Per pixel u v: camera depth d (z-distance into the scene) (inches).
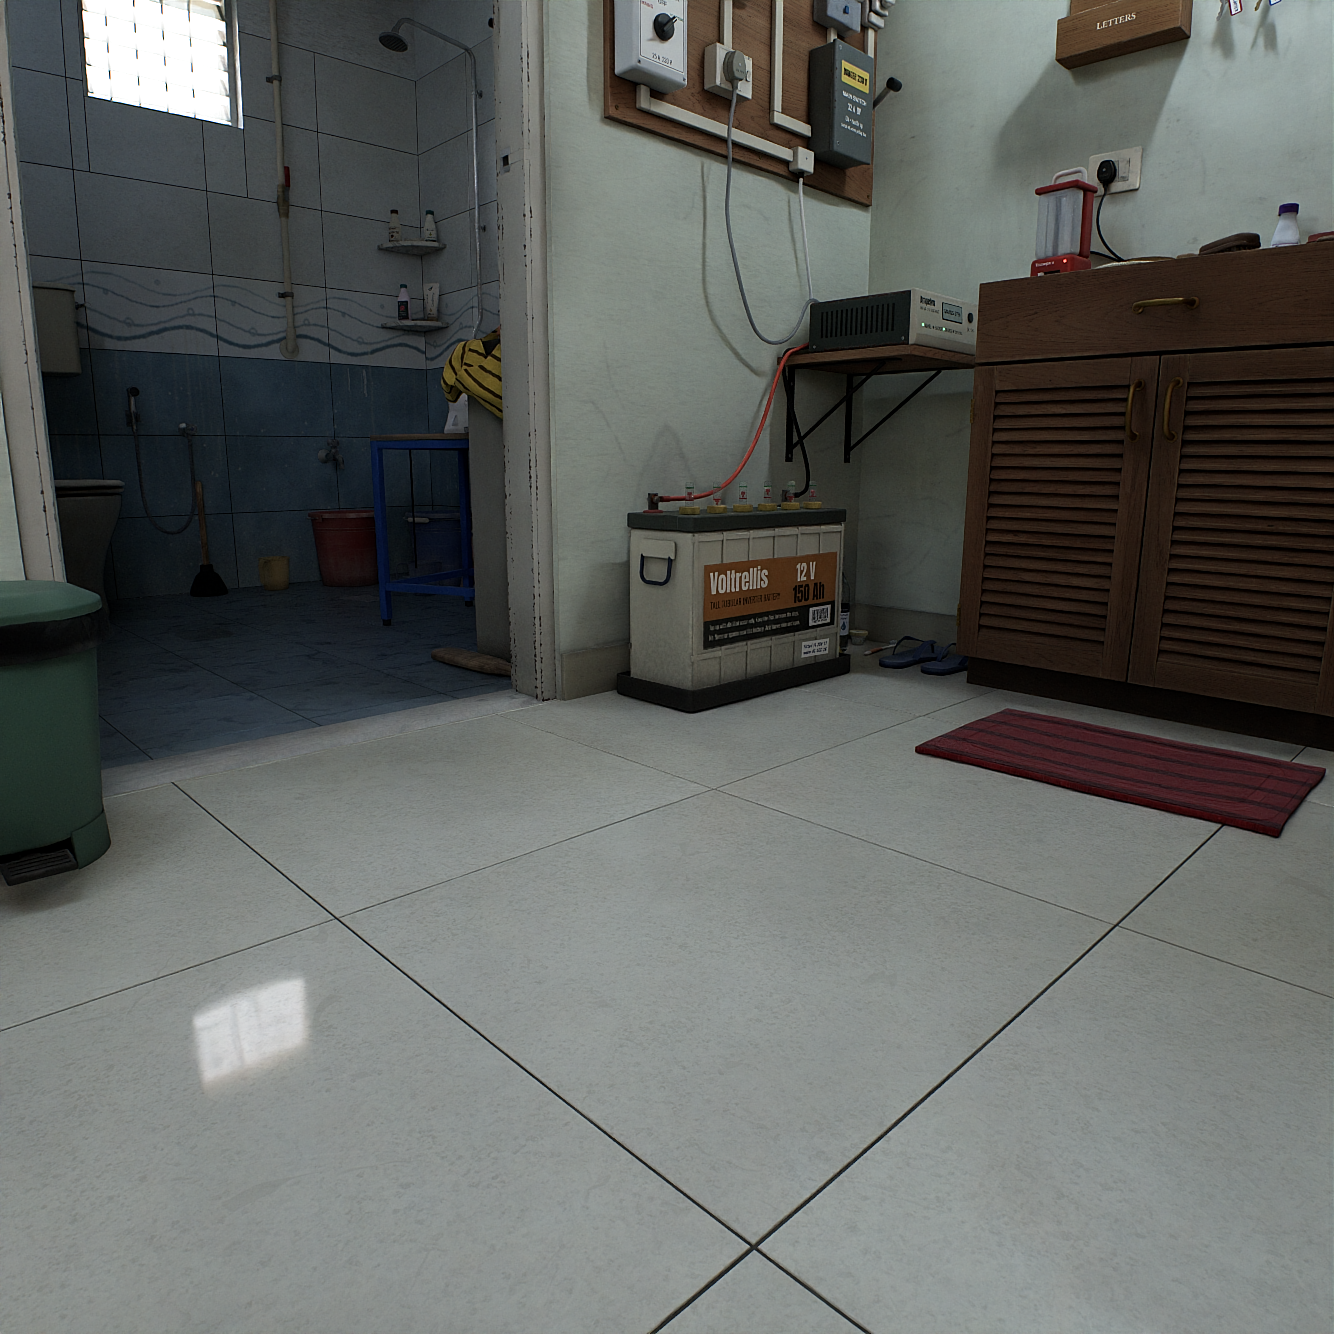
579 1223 23.05
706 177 76.97
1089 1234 22.50
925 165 88.18
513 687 77.53
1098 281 66.52
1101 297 66.56
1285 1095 27.45
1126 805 52.03
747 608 74.71
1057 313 69.07
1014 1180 24.39
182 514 135.77
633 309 73.89
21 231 45.59
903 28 87.33
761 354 85.30
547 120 65.76
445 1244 22.33
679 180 74.97
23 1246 21.71
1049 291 69.22
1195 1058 29.40
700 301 78.85
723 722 68.99
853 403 96.40
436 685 80.22
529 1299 20.81
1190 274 62.01
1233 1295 20.55
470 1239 22.49
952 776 57.05
